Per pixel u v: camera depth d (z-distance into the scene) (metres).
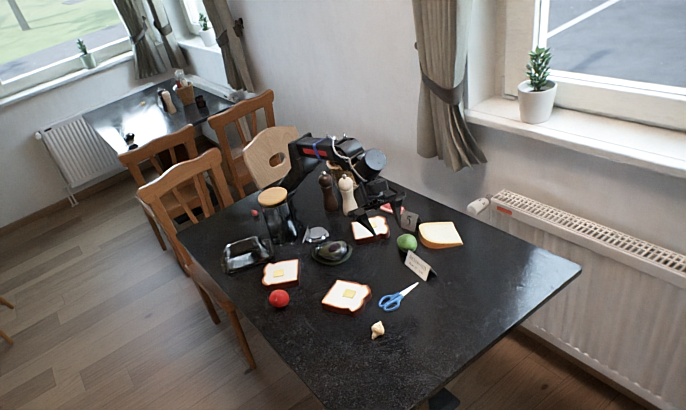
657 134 1.347
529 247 1.423
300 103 2.791
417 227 1.622
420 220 1.615
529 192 1.697
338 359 1.254
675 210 1.307
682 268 1.283
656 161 1.252
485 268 1.395
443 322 1.272
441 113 1.749
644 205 1.373
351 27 2.080
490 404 1.854
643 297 1.399
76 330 2.803
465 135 1.755
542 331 1.831
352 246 1.621
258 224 1.866
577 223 1.516
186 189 2.920
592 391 1.803
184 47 4.009
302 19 2.363
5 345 2.844
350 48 2.155
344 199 1.742
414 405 1.100
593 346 1.652
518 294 1.290
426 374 1.157
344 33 2.140
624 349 1.547
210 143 4.623
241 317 2.568
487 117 1.661
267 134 2.310
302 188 2.012
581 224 1.508
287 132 2.362
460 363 1.160
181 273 3.017
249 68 3.143
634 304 1.439
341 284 1.446
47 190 4.102
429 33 1.631
